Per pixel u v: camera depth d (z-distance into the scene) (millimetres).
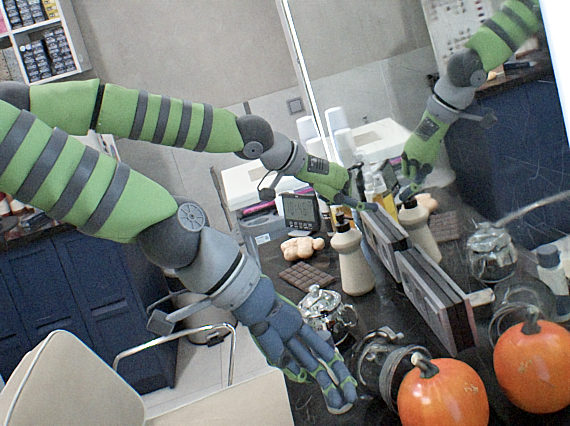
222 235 634
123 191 584
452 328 850
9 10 2661
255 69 3185
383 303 1178
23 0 2677
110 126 895
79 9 2963
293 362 694
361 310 1174
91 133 2989
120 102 897
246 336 2937
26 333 2467
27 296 2457
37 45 2712
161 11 3050
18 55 2683
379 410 876
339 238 1221
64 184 557
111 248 2506
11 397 1209
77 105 868
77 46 2811
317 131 1673
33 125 557
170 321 632
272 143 1027
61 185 555
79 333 2513
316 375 694
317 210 1611
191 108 946
